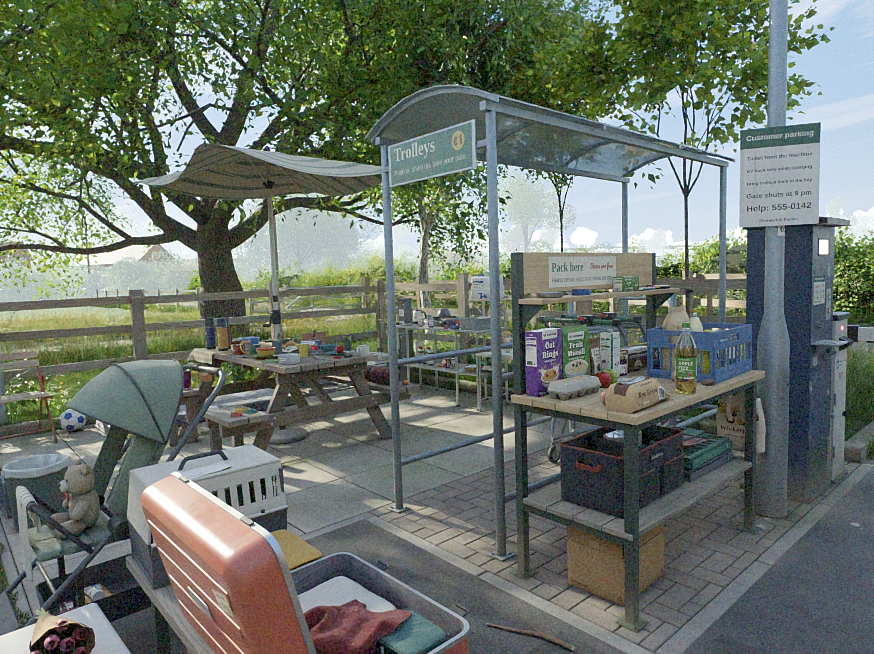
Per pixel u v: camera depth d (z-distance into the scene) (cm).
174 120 699.7
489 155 260.6
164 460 447.3
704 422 468.2
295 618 97.2
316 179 517.4
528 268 252.2
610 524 225.8
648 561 245.0
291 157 468.4
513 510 331.7
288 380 418.5
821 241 323.6
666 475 249.9
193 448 477.6
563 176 871.9
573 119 322.6
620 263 301.3
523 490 256.0
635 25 565.6
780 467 307.4
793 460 331.0
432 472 399.4
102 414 198.3
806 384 323.0
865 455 396.5
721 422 309.5
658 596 239.5
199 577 106.1
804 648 203.5
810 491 334.1
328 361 426.1
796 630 213.6
